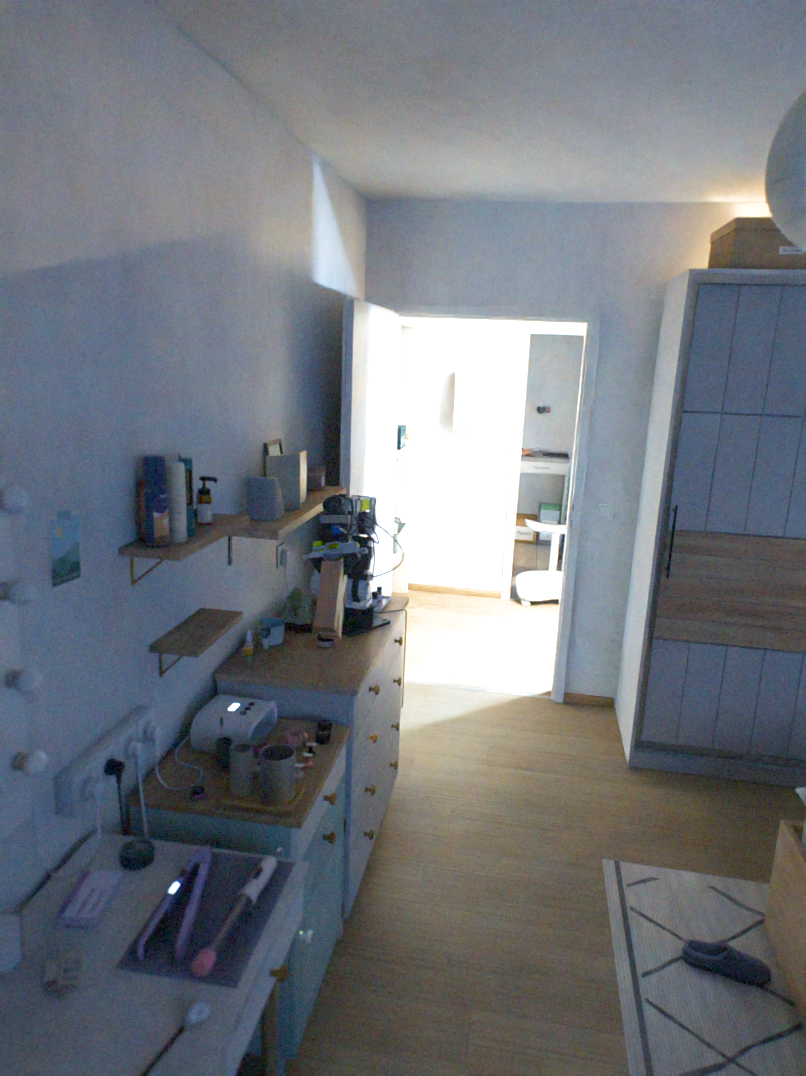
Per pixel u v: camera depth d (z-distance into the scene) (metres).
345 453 3.068
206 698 2.309
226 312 2.228
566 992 2.289
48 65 1.393
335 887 2.226
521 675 4.533
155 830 1.846
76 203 1.498
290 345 2.813
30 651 1.464
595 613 4.066
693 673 3.462
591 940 2.495
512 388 5.603
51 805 1.574
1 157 1.292
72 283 1.503
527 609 5.734
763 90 2.106
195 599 2.173
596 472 3.898
